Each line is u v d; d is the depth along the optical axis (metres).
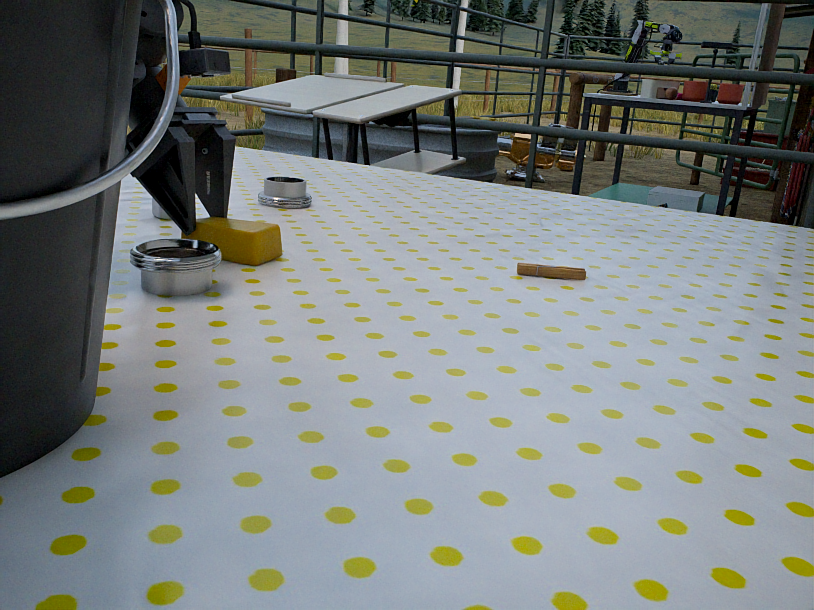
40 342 0.351
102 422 0.418
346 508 0.355
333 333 0.582
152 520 0.335
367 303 0.661
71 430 0.398
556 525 0.354
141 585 0.294
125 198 1.039
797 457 0.438
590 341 0.607
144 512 0.340
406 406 0.466
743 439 0.456
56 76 0.309
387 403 0.468
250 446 0.404
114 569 0.302
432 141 3.343
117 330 0.555
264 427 0.426
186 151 0.733
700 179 8.520
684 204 4.719
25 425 0.360
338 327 0.596
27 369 0.349
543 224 1.077
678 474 0.409
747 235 1.110
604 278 0.806
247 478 0.374
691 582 0.320
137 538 0.322
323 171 1.434
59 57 0.308
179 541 0.322
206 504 0.350
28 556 0.305
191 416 0.433
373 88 2.472
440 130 3.303
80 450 0.388
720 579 0.324
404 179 1.409
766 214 6.386
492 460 0.409
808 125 3.737
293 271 0.744
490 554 0.329
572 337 0.614
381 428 0.435
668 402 0.501
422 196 1.237
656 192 4.781
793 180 3.846
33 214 0.322
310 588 0.299
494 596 0.302
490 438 0.433
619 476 0.402
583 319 0.662
